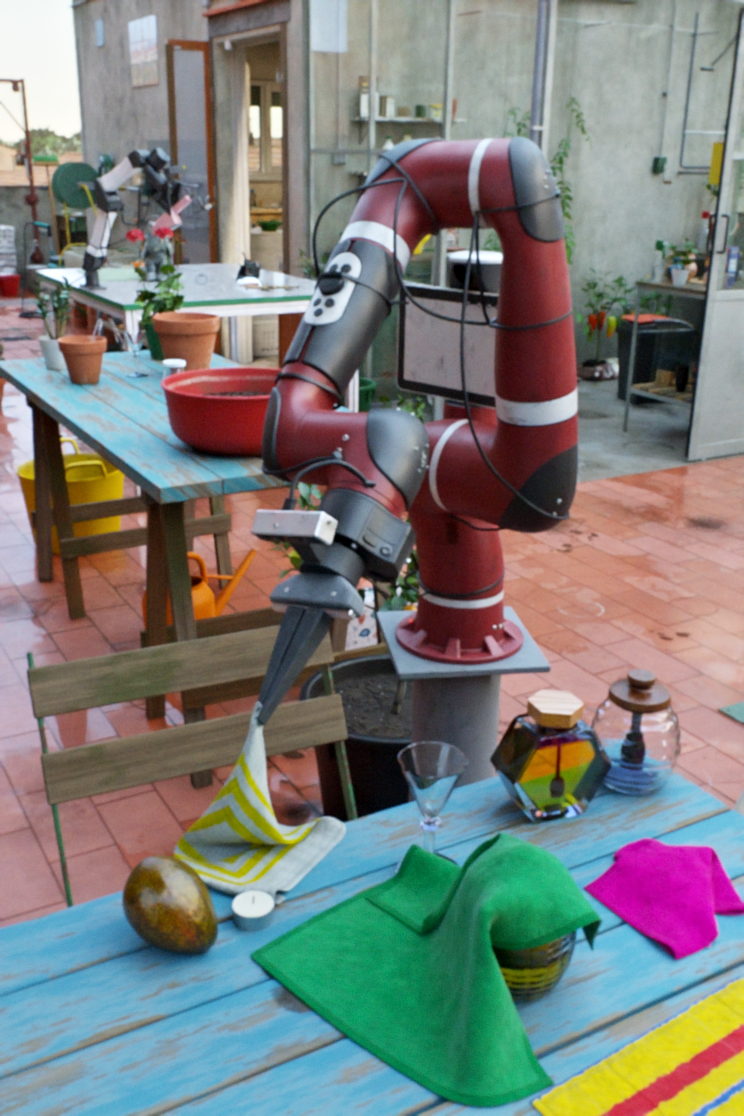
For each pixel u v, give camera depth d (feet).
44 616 11.446
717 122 24.707
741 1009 2.989
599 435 19.234
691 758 8.907
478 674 5.525
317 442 3.874
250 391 8.748
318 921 3.306
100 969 3.114
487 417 5.337
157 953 3.180
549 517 4.812
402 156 4.399
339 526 3.609
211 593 10.740
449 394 5.382
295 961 3.141
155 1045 2.851
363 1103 2.685
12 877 7.334
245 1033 2.894
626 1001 3.021
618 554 13.472
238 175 23.850
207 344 10.685
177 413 7.937
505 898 2.806
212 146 23.598
